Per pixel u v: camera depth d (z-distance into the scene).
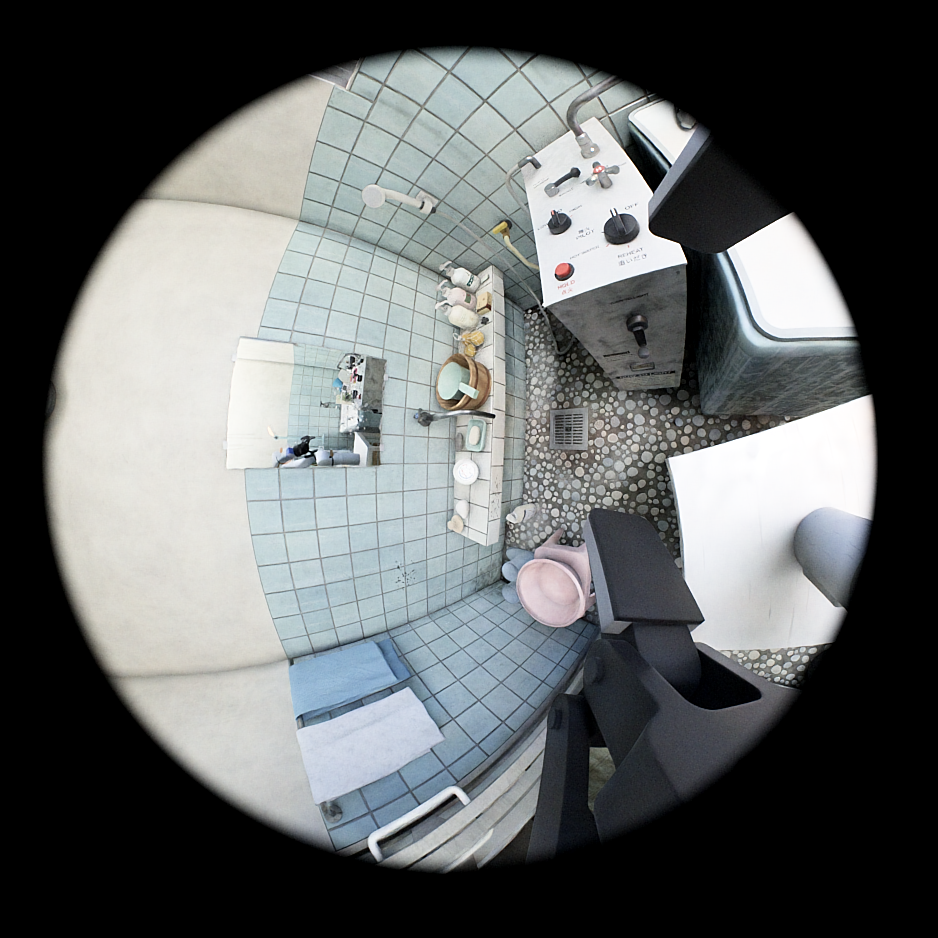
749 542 0.150
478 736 0.349
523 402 1.110
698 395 0.515
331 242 0.525
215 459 0.413
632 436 0.725
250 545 0.477
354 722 0.317
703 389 0.423
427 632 0.796
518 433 1.092
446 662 0.638
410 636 0.763
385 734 0.298
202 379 0.367
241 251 0.346
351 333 0.642
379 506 0.757
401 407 0.795
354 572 0.697
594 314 0.312
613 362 0.491
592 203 0.205
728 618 0.150
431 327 0.843
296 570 0.566
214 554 0.401
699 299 0.284
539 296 0.951
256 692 0.330
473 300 0.825
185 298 0.277
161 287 0.213
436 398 0.887
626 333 0.345
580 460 0.905
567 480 0.955
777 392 0.187
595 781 0.446
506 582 1.221
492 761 0.272
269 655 0.464
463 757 0.286
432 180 0.372
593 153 0.158
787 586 0.091
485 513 0.820
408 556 0.841
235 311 0.392
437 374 0.882
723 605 0.161
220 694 0.258
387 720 0.336
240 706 0.259
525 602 0.725
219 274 0.326
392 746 0.268
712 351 0.287
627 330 0.334
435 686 0.527
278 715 0.291
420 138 0.234
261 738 0.203
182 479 0.347
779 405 0.228
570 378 0.925
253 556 0.481
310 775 0.148
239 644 0.404
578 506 0.906
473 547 1.080
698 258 0.199
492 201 0.447
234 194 0.226
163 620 0.248
